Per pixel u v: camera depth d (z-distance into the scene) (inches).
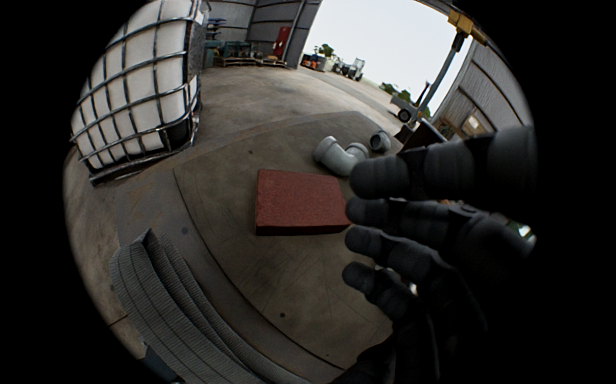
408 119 183.43
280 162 8.61
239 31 179.76
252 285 4.31
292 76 145.76
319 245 6.10
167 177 5.87
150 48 7.97
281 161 8.68
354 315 4.31
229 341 2.15
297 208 5.79
